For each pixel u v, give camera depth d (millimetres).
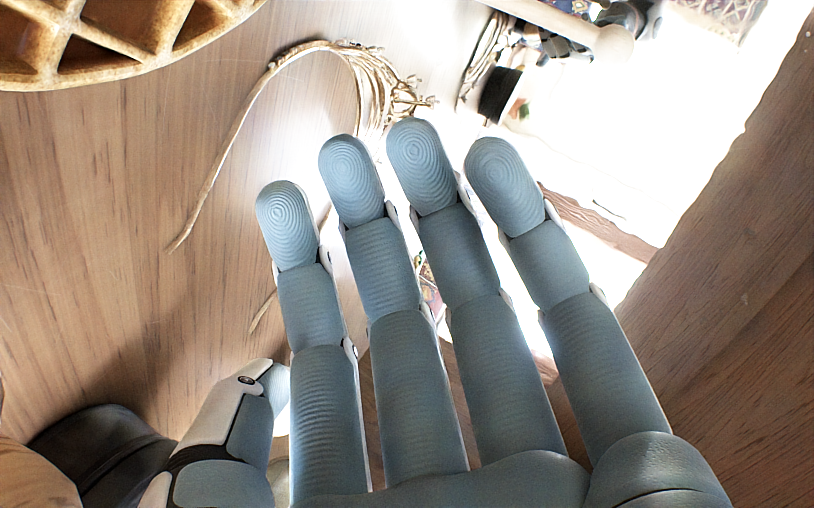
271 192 113
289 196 113
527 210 92
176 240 157
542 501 60
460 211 109
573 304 88
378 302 117
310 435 95
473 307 104
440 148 105
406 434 91
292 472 92
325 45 184
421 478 78
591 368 78
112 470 127
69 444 130
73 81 75
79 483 122
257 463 79
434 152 104
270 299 268
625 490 53
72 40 76
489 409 87
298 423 99
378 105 249
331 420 98
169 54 94
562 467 66
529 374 91
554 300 91
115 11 81
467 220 109
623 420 69
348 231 120
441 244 108
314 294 116
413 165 104
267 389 112
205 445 75
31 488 54
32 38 67
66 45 75
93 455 131
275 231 114
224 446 77
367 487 90
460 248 107
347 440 95
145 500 59
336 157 111
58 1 67
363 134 268
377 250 117
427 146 103
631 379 74
